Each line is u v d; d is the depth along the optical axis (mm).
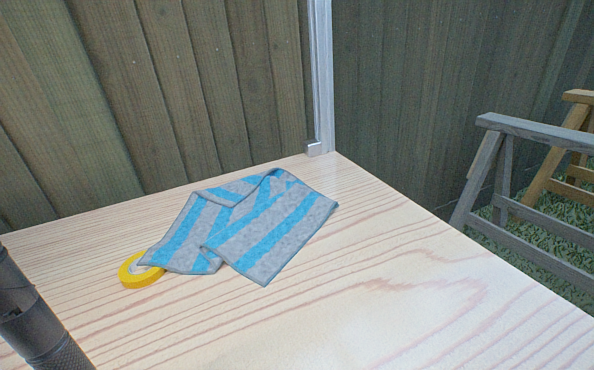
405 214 540
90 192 732
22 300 187
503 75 1245
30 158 660
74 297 434
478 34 1088
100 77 657
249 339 354
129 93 688
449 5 974
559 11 1235
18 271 186
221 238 490
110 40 633
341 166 727
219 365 330
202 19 689
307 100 901
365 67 939
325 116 750
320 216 542
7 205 677
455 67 1106
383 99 1027
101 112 656
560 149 1378
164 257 465
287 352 336
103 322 392
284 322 370
